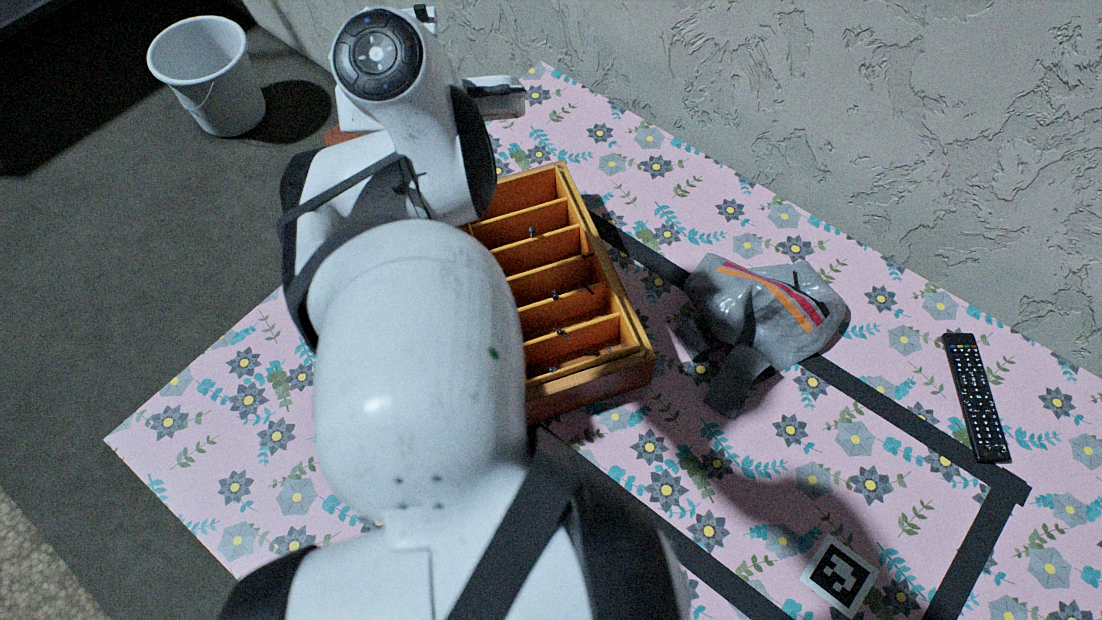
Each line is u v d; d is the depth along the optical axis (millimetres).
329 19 2201
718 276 1124
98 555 1716
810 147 1292
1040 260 1142
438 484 300
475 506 310
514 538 297
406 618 287
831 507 1013
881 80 1103
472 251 389
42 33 2609
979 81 1004
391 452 292
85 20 2640
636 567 298
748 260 1215
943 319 1155
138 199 2234
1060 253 1109
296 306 422
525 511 301
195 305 2046
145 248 2144
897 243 1316
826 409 1084
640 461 1049
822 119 1230
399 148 551
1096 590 955
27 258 2133
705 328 1149
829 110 1207
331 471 305
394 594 293
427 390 295
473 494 309
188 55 2286
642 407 1090
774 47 1191
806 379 1108
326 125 2371
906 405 1085
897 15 1015
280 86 2461
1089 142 963
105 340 1996
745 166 1439
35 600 1694
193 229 2175
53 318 2033
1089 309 1145
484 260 391
